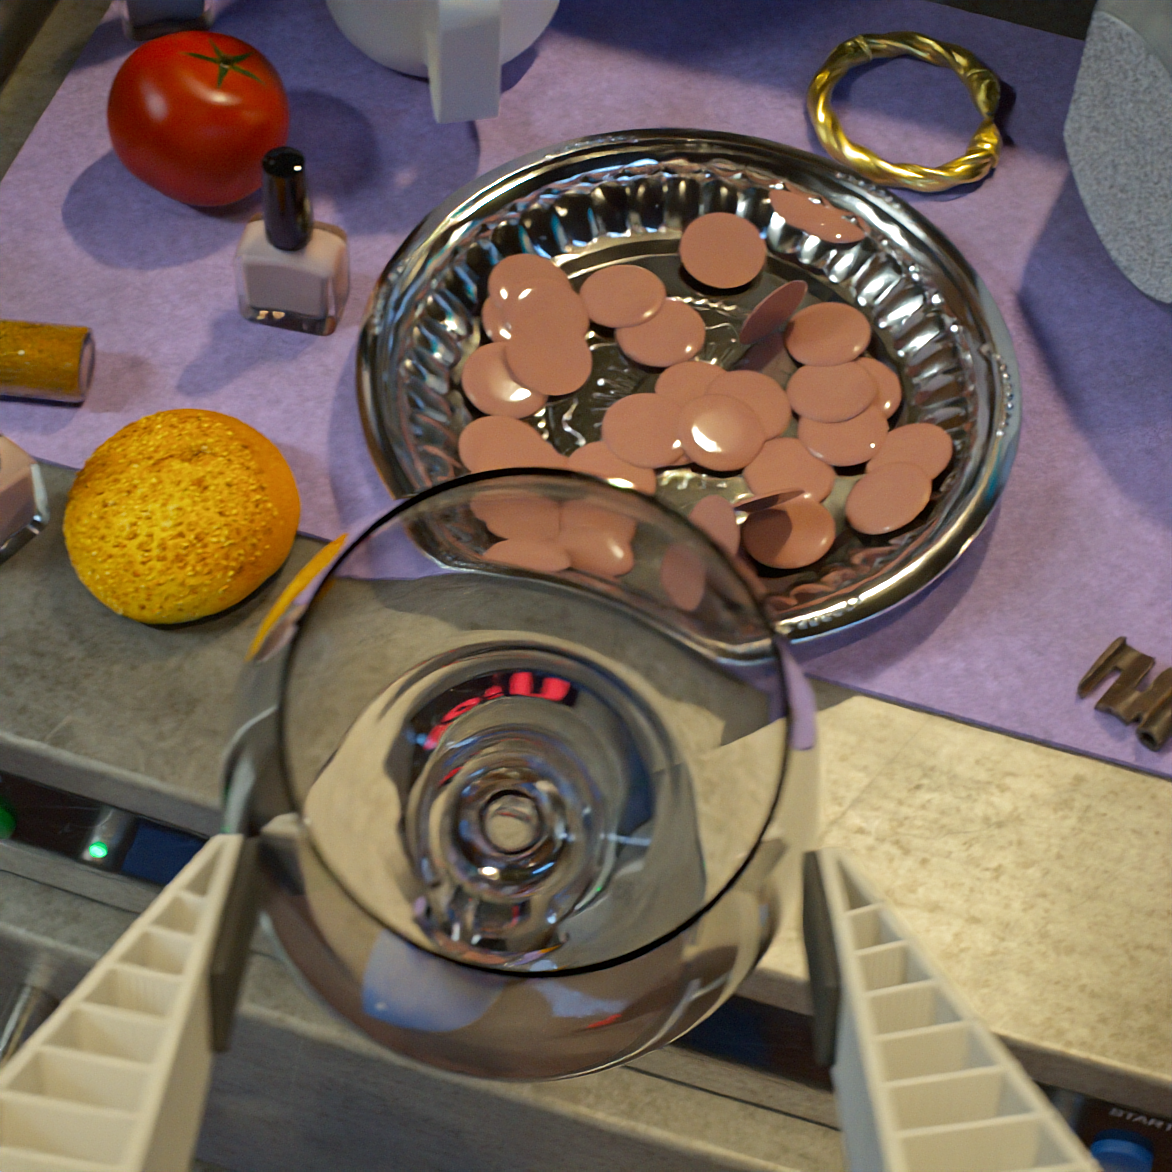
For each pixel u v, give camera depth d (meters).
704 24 0.939
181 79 0.838
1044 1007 0.715
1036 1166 0.236
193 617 0.775
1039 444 0.828
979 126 0.900
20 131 0.905
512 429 0.817
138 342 0.846
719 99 0.916
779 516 0.803
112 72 0.919
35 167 0.892
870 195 0.857
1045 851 0.744
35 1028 0.860
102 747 0.759
